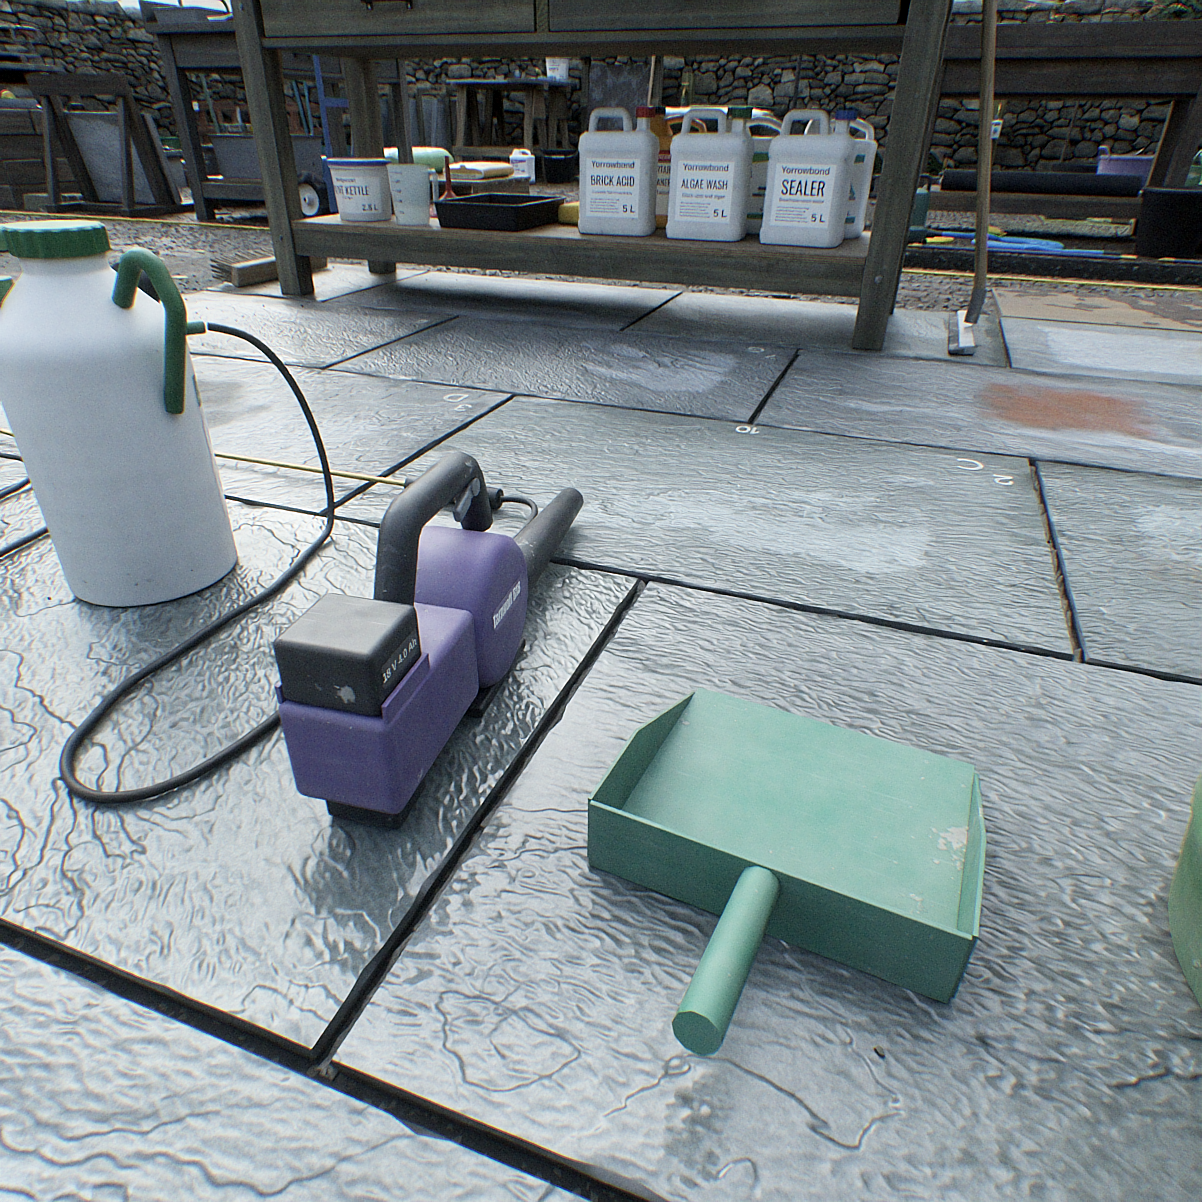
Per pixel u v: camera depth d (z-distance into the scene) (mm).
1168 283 3381
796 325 2137
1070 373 1761
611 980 499
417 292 2472
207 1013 487
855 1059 458
